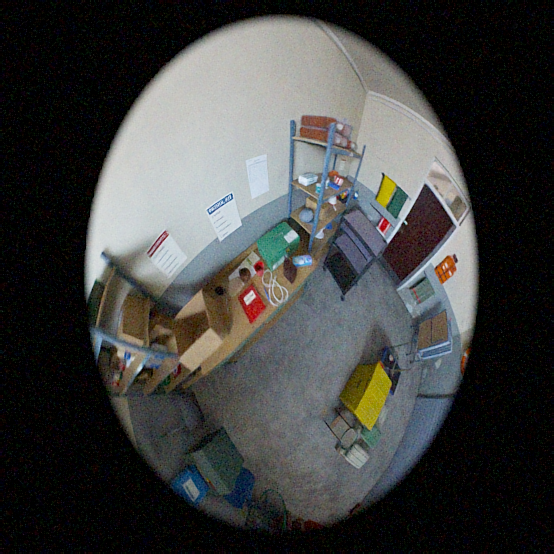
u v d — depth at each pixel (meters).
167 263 0.538
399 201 1.010
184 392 0.939
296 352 1.461
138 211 0.207
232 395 1.140
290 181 0.977
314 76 0.283
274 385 1.251
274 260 1.006
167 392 0.580
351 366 1.276
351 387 1.010
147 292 0.421
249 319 0.882
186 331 0.691
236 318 0.902
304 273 1.094
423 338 0.745
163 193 0.315
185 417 0.582
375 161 1.123
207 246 0.794
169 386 0.633
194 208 0.546
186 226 0.560
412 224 1.012
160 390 0.525
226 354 0.759
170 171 0.287
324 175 0.653
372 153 1.084
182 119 0.167
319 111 0.581
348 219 1.163
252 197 0.857
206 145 0.368
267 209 1.066
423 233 0.816
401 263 1.543
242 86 0.230
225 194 0.673
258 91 0.297
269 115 0.462
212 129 0.328
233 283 1.027
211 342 0.592
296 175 1.024
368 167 1.317
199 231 0.668
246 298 0.965
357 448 0.461
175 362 0.549
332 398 1.099
